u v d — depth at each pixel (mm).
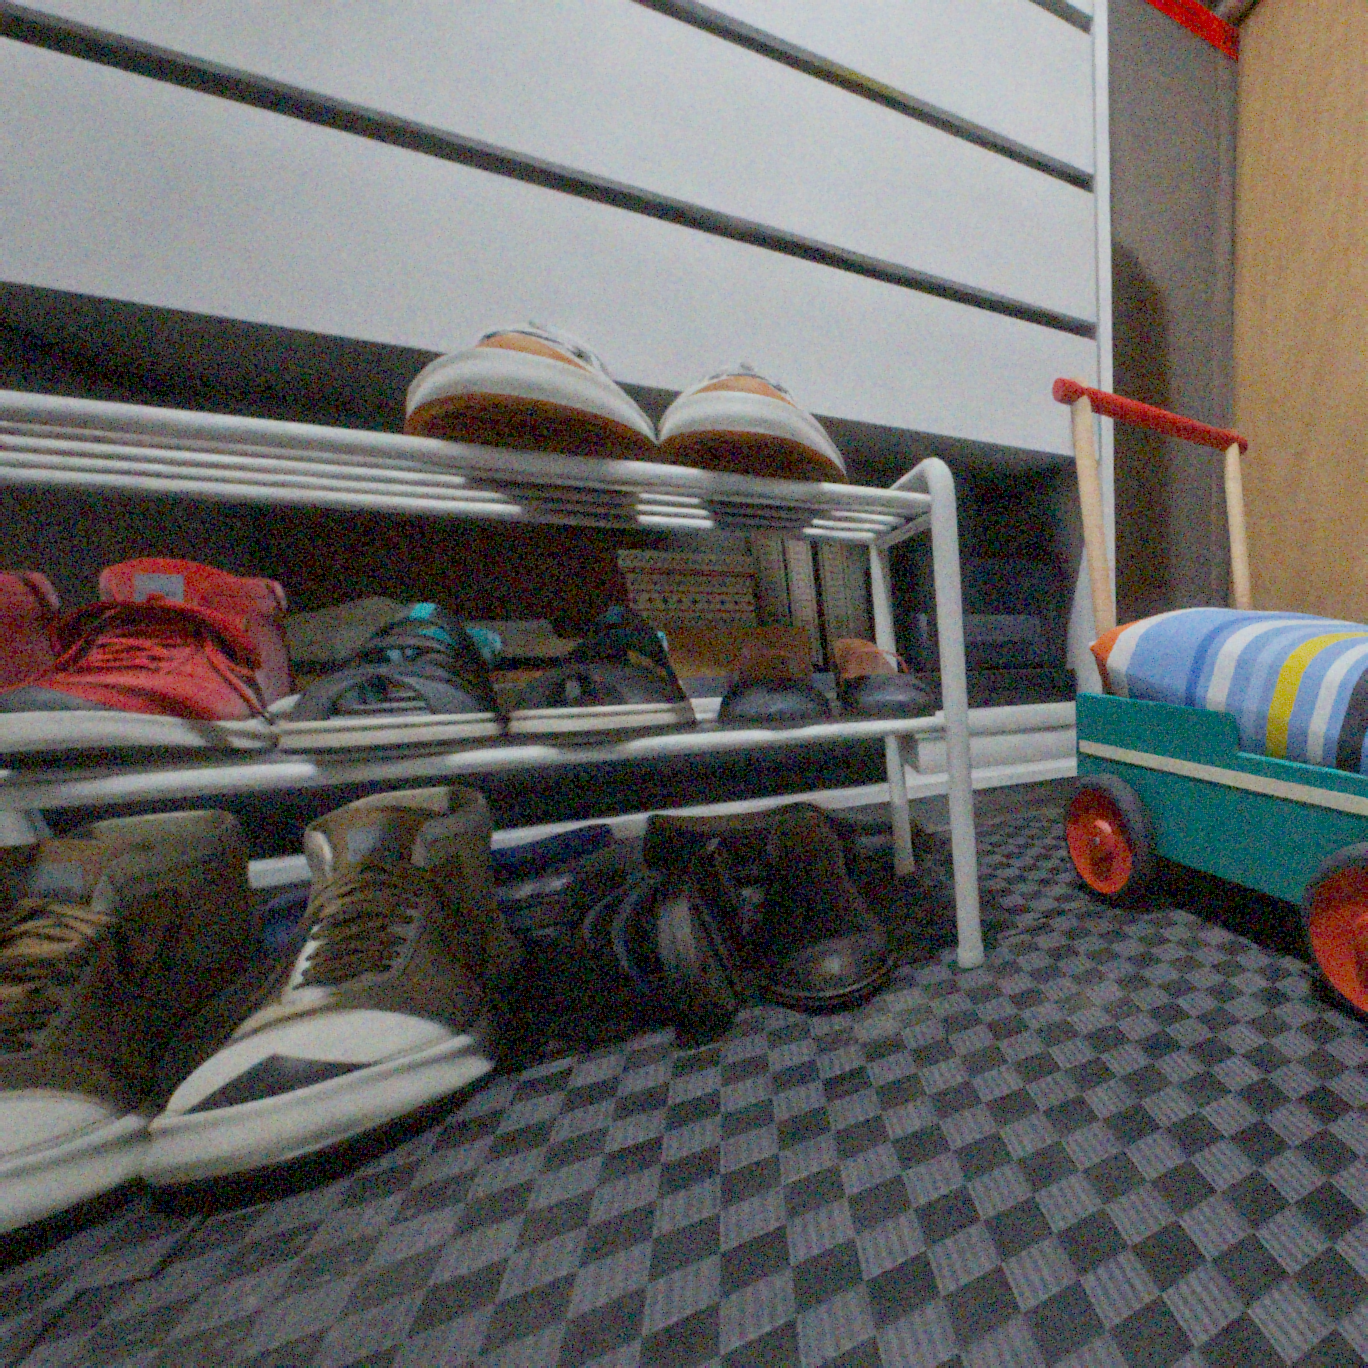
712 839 618
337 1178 328
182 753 314
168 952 386
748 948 562
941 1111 375
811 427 421
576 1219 306
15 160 458
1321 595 1562
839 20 703
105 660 326
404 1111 347
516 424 349
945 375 818
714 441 391
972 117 790
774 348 716
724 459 413
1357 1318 264
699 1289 275
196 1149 301
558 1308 267
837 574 1049
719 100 659
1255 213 1608
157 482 423
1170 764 601
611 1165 337
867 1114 373
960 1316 264
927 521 497
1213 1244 296
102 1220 305
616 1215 309
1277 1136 358
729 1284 277
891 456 983
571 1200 316
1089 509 659
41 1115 298
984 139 835
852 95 720
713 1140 354
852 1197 319
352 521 898
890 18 728
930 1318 264
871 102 731
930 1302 270
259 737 349
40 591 355
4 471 392
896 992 496
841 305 745
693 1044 434
